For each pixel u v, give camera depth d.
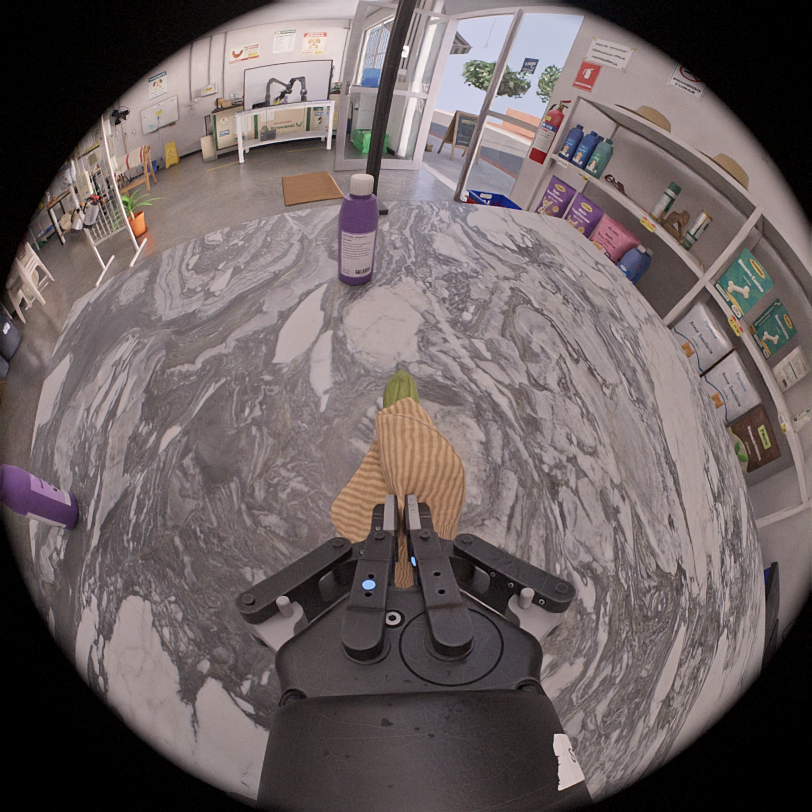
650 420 0.340
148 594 0.133
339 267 0.318
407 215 0.457
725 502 0.308
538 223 0.585
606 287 0.501
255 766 0.068
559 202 0.995
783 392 0.440
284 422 0.240
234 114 1.936
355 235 0.269
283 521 0.202
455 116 2.580
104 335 0.228
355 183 0.222
